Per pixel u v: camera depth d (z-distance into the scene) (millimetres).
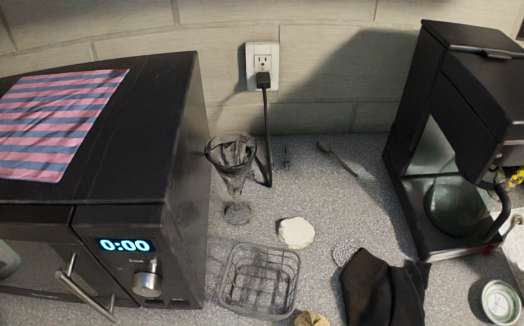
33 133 422
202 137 617
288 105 775
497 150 355
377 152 789
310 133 843
